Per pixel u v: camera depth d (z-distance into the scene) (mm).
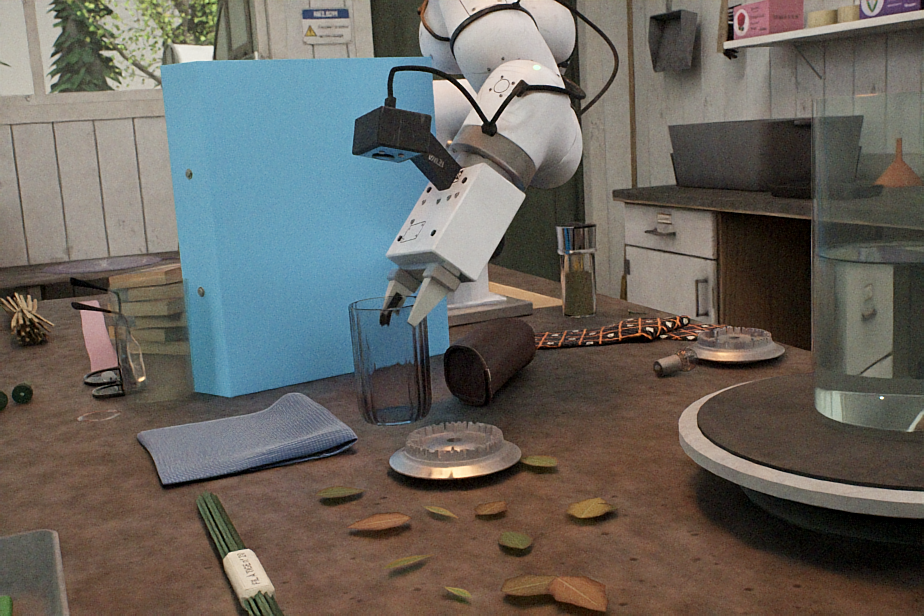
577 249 1270
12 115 3700
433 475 714
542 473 734
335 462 787
